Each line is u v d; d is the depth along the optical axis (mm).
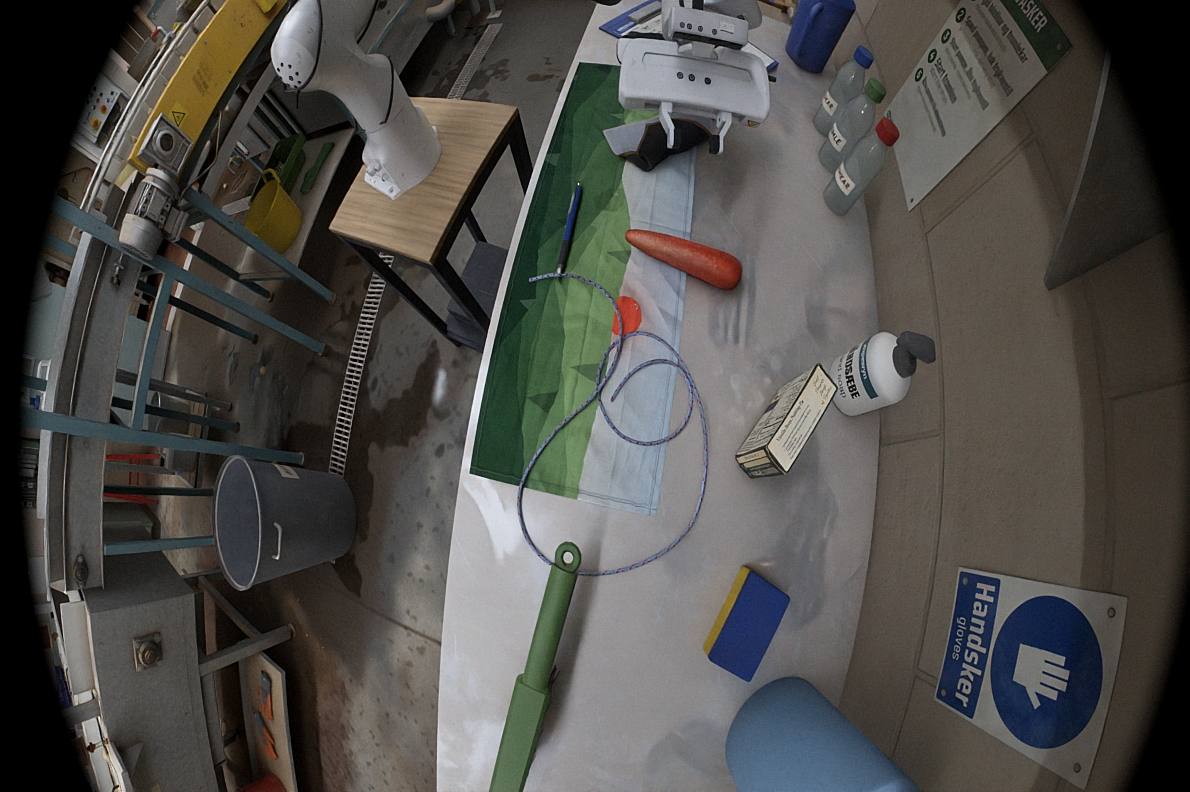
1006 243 180
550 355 394
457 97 1505
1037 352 154
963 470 245
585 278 397
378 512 1265
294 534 869
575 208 404
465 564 372
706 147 428
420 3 1155
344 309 1361
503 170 1422
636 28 456
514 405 389
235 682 1145
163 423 903
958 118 209
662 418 386
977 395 232
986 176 190
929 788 178
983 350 223
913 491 322
